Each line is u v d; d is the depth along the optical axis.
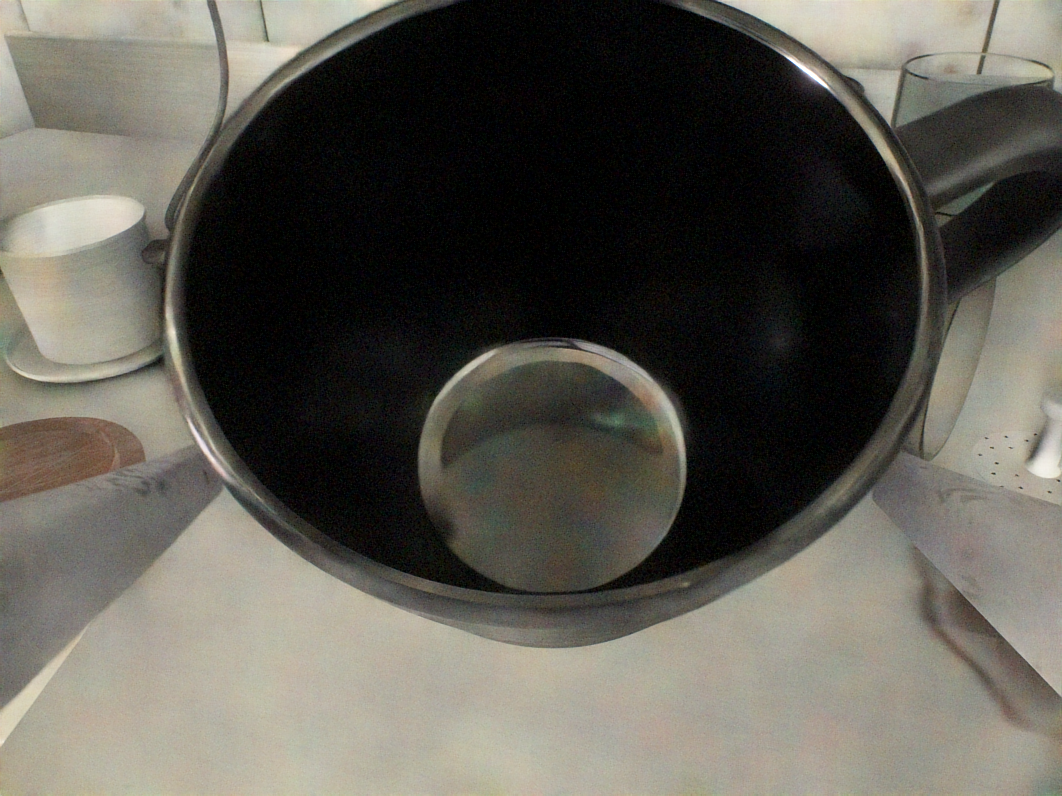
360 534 0.113
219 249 0.107
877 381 0.096
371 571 0.082
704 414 0.160
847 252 0.111
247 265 0.114
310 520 0.085
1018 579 0.074
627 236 0.150
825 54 0.526
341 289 0.136
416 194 0.139
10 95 0.798
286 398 0.119
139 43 0.693
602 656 0.263
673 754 0.235
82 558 0.077
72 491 0.084
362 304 0.142
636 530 0.156
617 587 0.080
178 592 0.293
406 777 0.233
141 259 0.407
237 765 0.238
